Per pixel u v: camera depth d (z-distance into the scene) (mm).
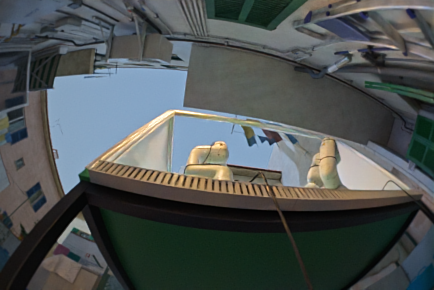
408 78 683
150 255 375
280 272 410
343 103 2467
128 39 1390
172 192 273
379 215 288
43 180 6420
